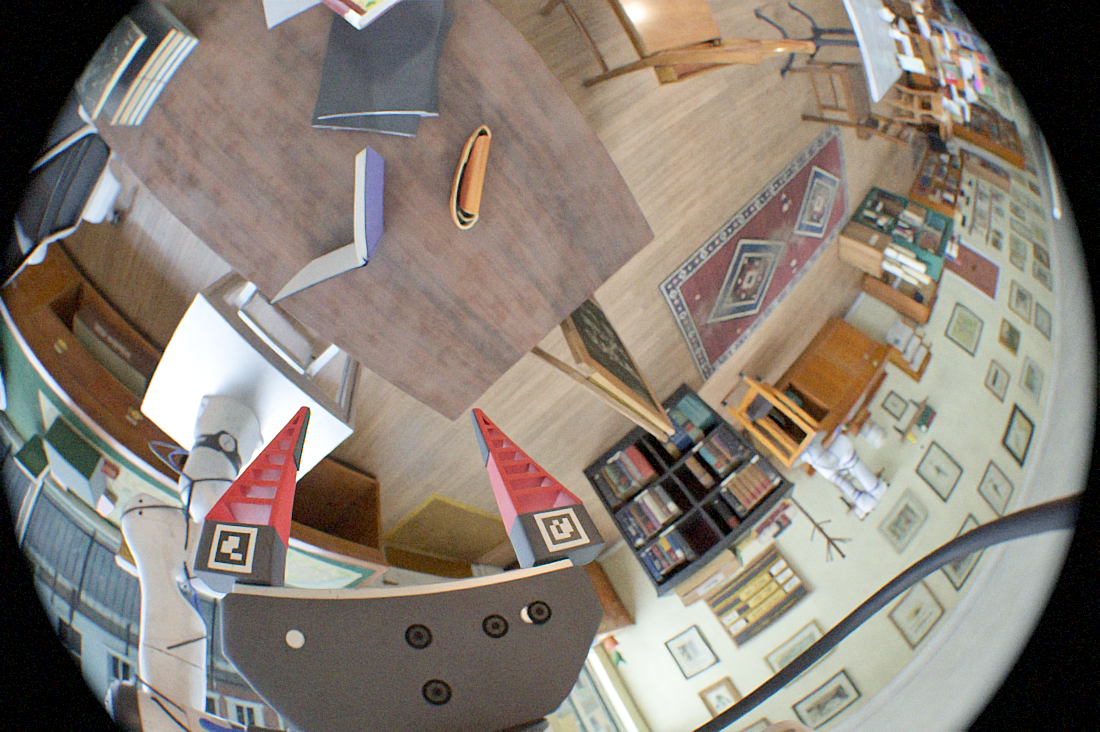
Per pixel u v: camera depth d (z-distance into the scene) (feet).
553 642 0.261
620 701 7.269
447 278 1.825
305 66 0.845
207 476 1.144
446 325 1.984
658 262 5.339
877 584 5.179
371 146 1.260
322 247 1.435
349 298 1.649
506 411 5.896
